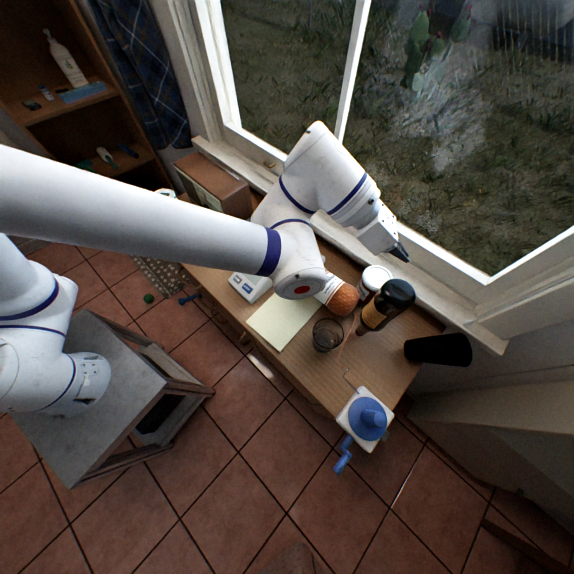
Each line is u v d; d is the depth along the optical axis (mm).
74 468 630
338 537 995
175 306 1485
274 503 1043
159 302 1497
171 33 689
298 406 1230
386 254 706
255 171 877
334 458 1127
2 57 1024
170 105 930
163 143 1035
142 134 1378
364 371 618
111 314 1448
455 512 1044
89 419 685
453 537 1005
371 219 426
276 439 1158
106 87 1199
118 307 1471
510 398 656
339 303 628
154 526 997
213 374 1296
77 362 666
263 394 1254
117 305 1478
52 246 1683
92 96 1152
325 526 1011
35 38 1054
